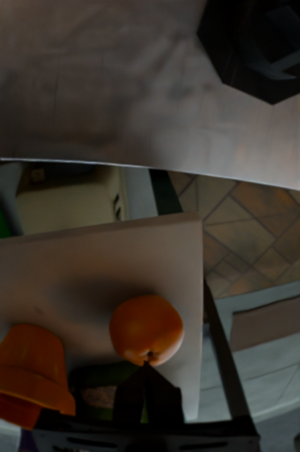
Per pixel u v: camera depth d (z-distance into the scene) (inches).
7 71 12.20
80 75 13.01
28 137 14.36
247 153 15.98
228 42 12.27
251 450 5.08
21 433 16.14
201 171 16.37
